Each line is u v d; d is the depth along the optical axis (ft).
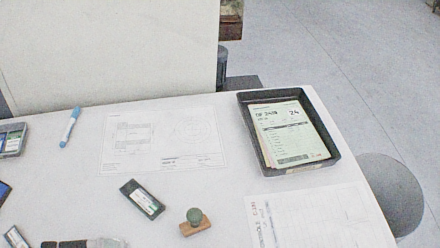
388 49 9.790
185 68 2.628
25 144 2.325
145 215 1.936
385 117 7.135
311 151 2.342
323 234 1.870
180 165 2.253
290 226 1.920
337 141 2.465
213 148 2.377
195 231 1.829
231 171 2.233
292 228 1.909
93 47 2.283
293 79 8.029
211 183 2.156
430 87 8.313
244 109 2.688
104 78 2.528
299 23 10.516
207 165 2.259
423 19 12.965
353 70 8.551
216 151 2.356
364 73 8.488
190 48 2.486
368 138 6.593
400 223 3.543
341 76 8.277
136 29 2.255
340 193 2.099
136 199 1.988
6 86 2.318
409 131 6.804
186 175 2.197
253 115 2.603
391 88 8.057
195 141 2.423
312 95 2.876
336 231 1.881
